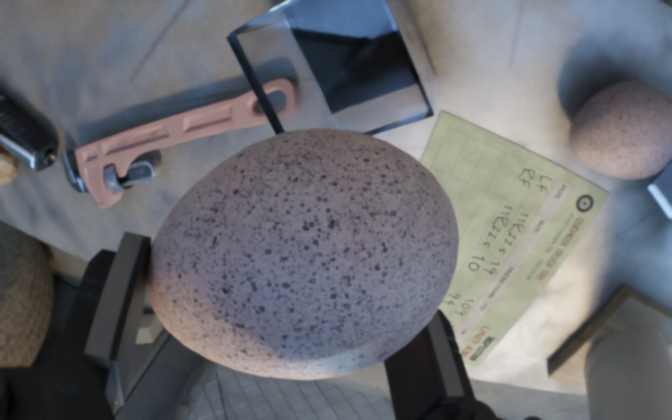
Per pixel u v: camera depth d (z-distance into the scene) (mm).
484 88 237
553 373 324
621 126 174
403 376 102
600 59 201
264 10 248
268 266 71
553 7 195
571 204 257
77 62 307
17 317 1047
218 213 76
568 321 311
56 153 355
